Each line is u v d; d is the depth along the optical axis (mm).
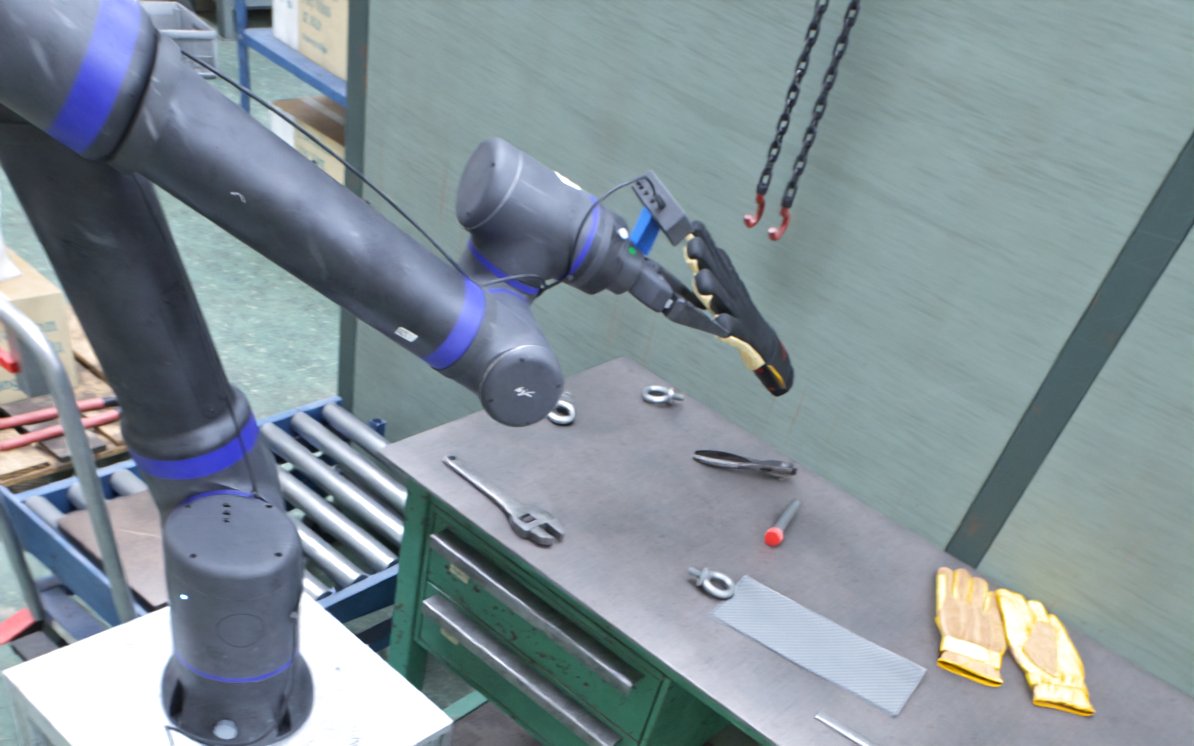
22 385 1521
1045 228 1471
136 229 1111
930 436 1701
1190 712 1599
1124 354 1477
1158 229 1392
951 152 1504
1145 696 1605
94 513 1623
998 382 1598
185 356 1217
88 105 894
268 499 1364
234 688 1347
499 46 1898
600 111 1824
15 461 2554
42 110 897
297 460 2365
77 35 867
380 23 2047
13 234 3512
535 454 1722
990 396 1614
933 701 1498
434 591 1777
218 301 3514
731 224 1759
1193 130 1331
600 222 1262
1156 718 1573
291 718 1418
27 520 2000
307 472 2357
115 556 1695
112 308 1150
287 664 1374
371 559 2192
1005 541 1700
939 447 1700
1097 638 1678
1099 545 1611
